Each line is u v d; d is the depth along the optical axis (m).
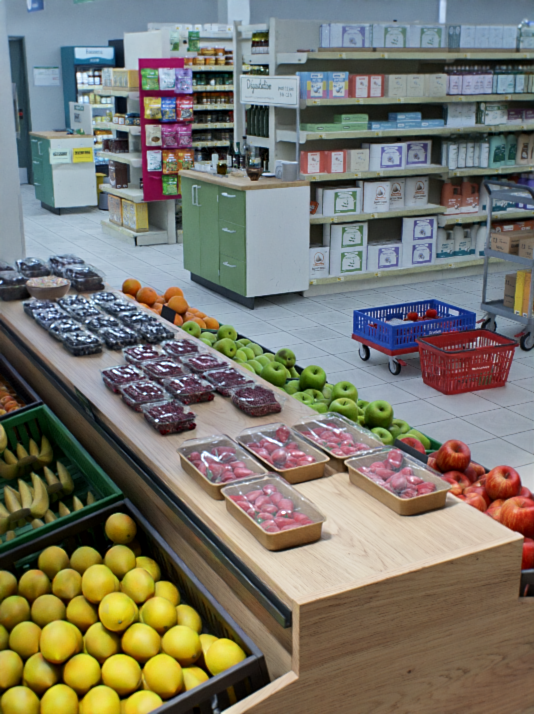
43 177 11.132
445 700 1.550
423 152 7.453
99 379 2.314
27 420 2.405
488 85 7.493
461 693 1.564
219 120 9.237
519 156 7.886
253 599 1.487
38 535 1.857
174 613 1.571
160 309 3.422
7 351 2.934
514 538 1.530
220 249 6.927
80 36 13.458
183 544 1.742
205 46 9.356
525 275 5.658
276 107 7.065
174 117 8.693
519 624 1.588
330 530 1.561
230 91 9.609
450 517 1.605
